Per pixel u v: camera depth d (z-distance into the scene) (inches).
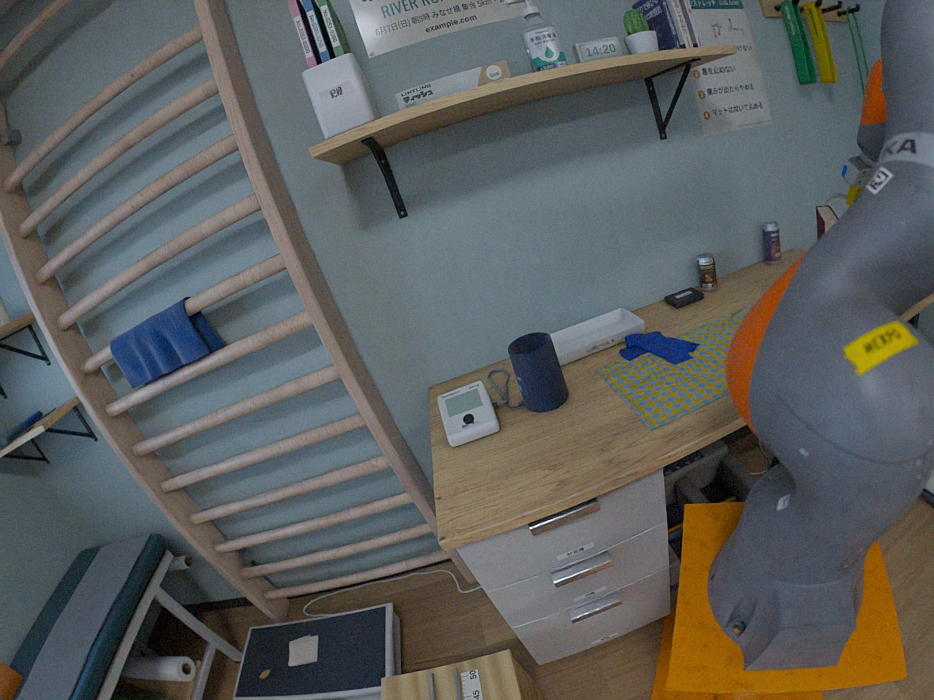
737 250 43.92
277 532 42.75
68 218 28.25
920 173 7.84
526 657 37.35
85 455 37.90
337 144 24.57
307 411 41.70
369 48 29.99
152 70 23.56
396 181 35.10
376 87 31.54
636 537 27.95
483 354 42.92
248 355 38.22
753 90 36.77
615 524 26.79
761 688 12.61
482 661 28.19
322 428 38.81
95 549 38.37
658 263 42.68
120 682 30.79
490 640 40.53
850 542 9.66
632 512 26.65
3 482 29.86
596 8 31.52
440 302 40.06
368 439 44.26
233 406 36.13
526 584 27.73
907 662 18.65
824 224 27.36
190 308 31.63
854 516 8.95
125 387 36.30
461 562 46.86
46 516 35.61
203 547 40.27
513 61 32.65
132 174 28.95
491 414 31.99
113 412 33.22
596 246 40.76
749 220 42.76
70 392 34.68
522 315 42.10
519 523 23.67
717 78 35.77
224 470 38.21
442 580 50.79
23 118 22.18
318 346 39.36
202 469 38.10
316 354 39.62
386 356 41.09
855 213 10.29
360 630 40.81
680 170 39.17
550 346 31.15
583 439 28.02
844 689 20.47
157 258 29.31
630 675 31.83
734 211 41.99
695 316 38.23
